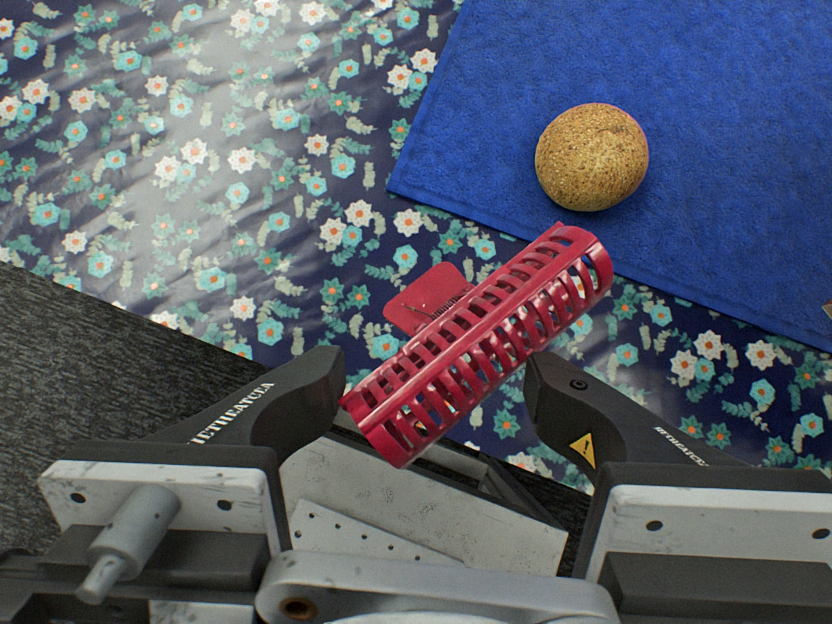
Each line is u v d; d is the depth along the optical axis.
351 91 0.312
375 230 0.297
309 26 0.320
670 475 0.080
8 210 0.297
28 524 0.971
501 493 0.741
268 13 0.321
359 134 0.307
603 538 0.082
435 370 0.133
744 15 0.319
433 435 0.140
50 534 0.968
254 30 0.319
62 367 1.023
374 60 0.316
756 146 0.304
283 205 0.299
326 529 0.521
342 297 0.290
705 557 0.079
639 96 0.309
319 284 0.291
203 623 0.074
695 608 0.074
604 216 0.295
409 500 0.537
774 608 0.073
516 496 0.644
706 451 0.100
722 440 0.278
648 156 0.281
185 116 0.309
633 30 0.317
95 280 0.290
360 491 0.538
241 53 0.316
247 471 0.081
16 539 0.966
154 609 0.076
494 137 0.303
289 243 0.295
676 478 0.080
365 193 0.301
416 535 0.531
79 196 0.299
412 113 0.310
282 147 0.306
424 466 0.996
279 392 0.122
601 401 0.119
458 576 0.063
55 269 0.291
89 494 0.081
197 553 0.080
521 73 0.311
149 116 0.308
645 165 0.275
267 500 0.083
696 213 0.296
